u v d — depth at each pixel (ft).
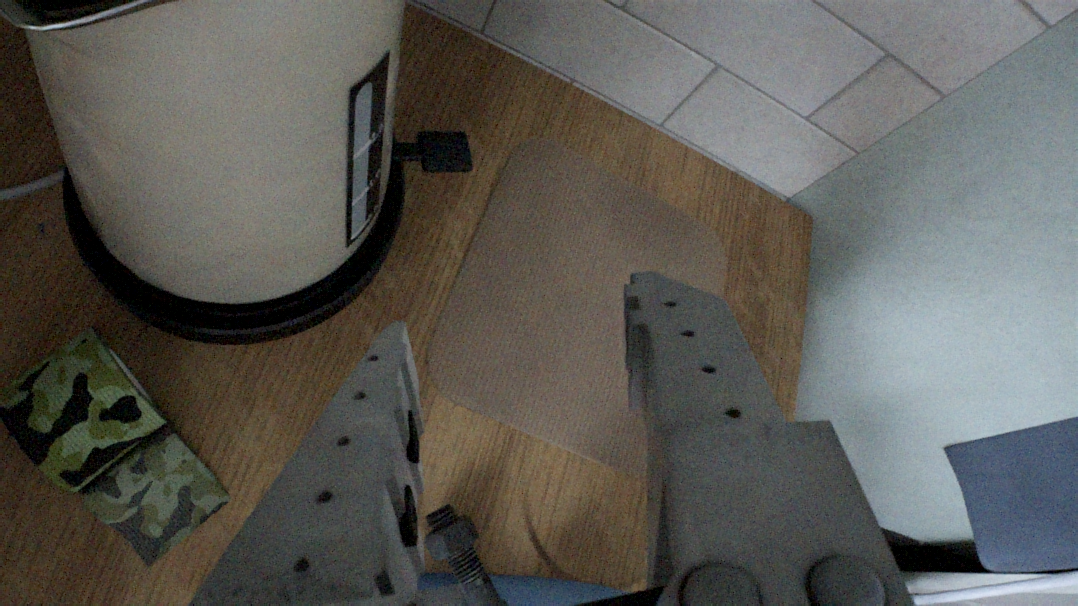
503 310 1.181
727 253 1.444
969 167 1.307
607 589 1.089
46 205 0.945
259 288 0.882
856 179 1.470
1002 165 1.264
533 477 1.110
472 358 1.129
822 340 2.239
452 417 1.091
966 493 2.672
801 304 1.483
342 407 0.282
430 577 0.991
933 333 1.963
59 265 0.927
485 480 1.077
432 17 1.354
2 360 0.854
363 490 0.232
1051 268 1.491
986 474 2.584
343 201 0.814
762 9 1.117
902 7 1.009
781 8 1.101
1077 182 1.217
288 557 0.205
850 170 1.450
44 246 0.926
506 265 1.213
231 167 0.618
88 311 0.925
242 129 0.572
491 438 1.105
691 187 1.469
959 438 2.649
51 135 0.979
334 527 0.216
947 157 1.306
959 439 2.658
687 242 1.397
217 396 0.962
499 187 1.263
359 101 0.655
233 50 0.482
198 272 0.805
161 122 0.532
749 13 1.134
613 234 1.329
